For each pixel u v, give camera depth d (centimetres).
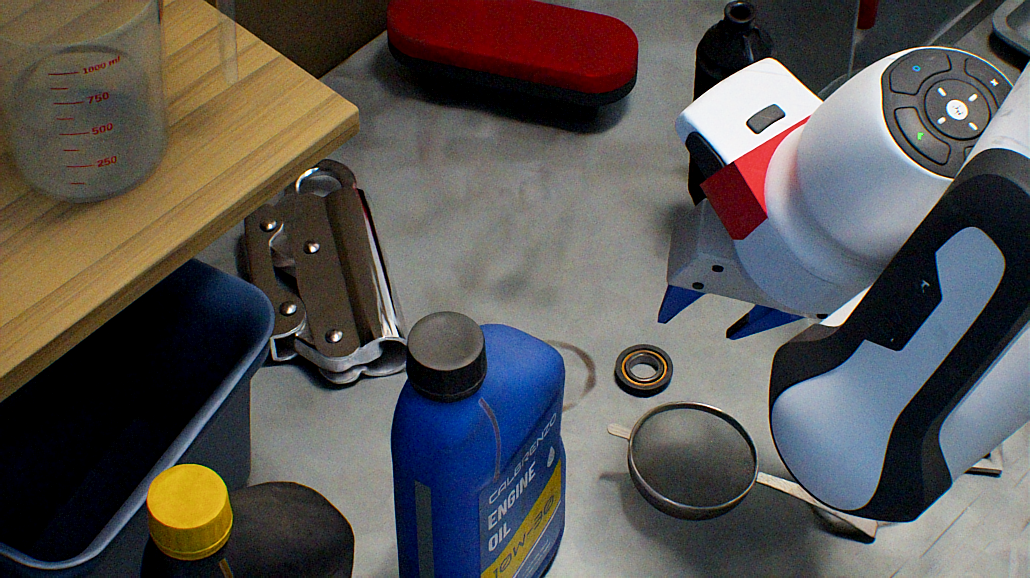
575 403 164.7
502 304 169.7
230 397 149.0
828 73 175.2
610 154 177.8
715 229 144.0
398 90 181.6
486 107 180.5
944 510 159.5
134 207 135.8
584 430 163.4
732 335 157.7
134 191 136.5
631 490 160.5
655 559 157.4
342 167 174.2
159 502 130.6
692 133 140.5
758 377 165.9
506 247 172.7
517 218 174.2
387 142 178.5
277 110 140.1
